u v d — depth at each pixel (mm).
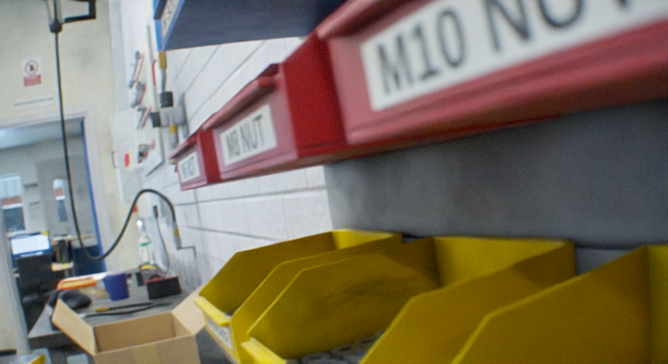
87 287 2069
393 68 148
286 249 591
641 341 242
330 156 281
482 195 385
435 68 131
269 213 901
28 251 5520
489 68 113
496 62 110
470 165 392
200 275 1703
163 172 2176
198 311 1208
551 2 92
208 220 1410
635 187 260
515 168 348
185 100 1468
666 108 233
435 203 441
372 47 156
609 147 273
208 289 555
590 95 122
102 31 4236
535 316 209
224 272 562
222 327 457
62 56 4093
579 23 88
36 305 5669
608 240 282
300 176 744
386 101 155
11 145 6832
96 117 4210
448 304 259
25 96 3959
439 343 256
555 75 97
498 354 201
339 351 375
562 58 94
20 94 3941
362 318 403
